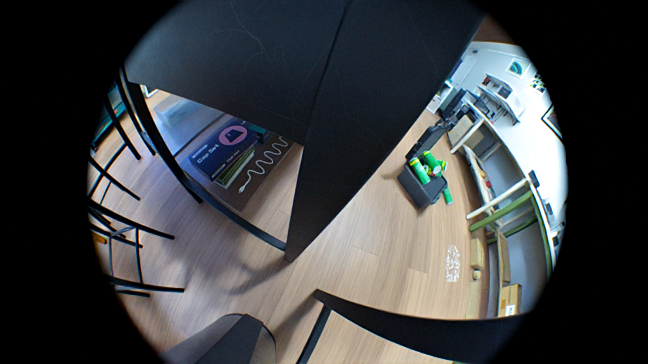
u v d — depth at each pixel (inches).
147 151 22.55
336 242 27.38
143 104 6.02
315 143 2.64
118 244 10.04
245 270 20.43
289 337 16.36
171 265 15.47
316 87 2.12
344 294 22.60
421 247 31.54
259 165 19.84
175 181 22.92
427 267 29.06
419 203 36.88
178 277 15.09
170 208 20.09
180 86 2.76
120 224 12.11
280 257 23.34
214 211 23.46
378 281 25.15
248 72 2.15
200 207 22.78
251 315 16.77
